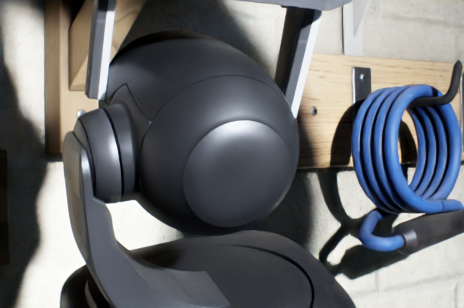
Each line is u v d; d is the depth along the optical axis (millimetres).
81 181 410
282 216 872
